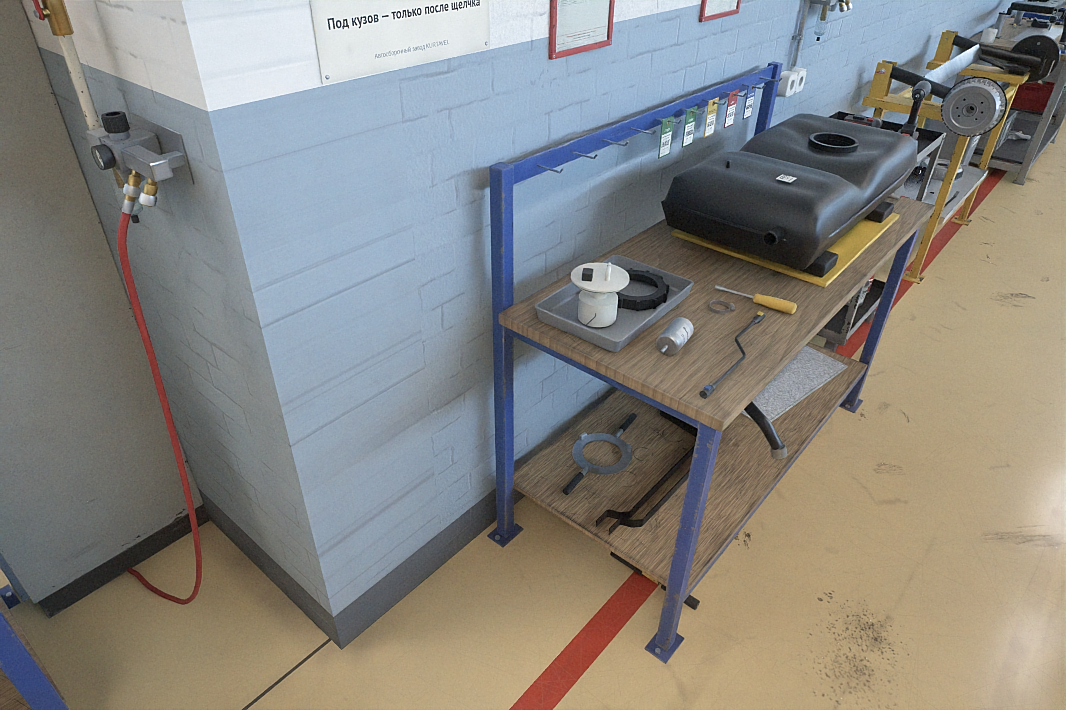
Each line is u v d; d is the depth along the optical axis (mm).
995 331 3303
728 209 1823
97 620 1968
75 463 1853
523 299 1844
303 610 1994
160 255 1500
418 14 1300
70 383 1763
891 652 1927
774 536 2261
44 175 1544
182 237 1372
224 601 2027
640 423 2377
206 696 1794
